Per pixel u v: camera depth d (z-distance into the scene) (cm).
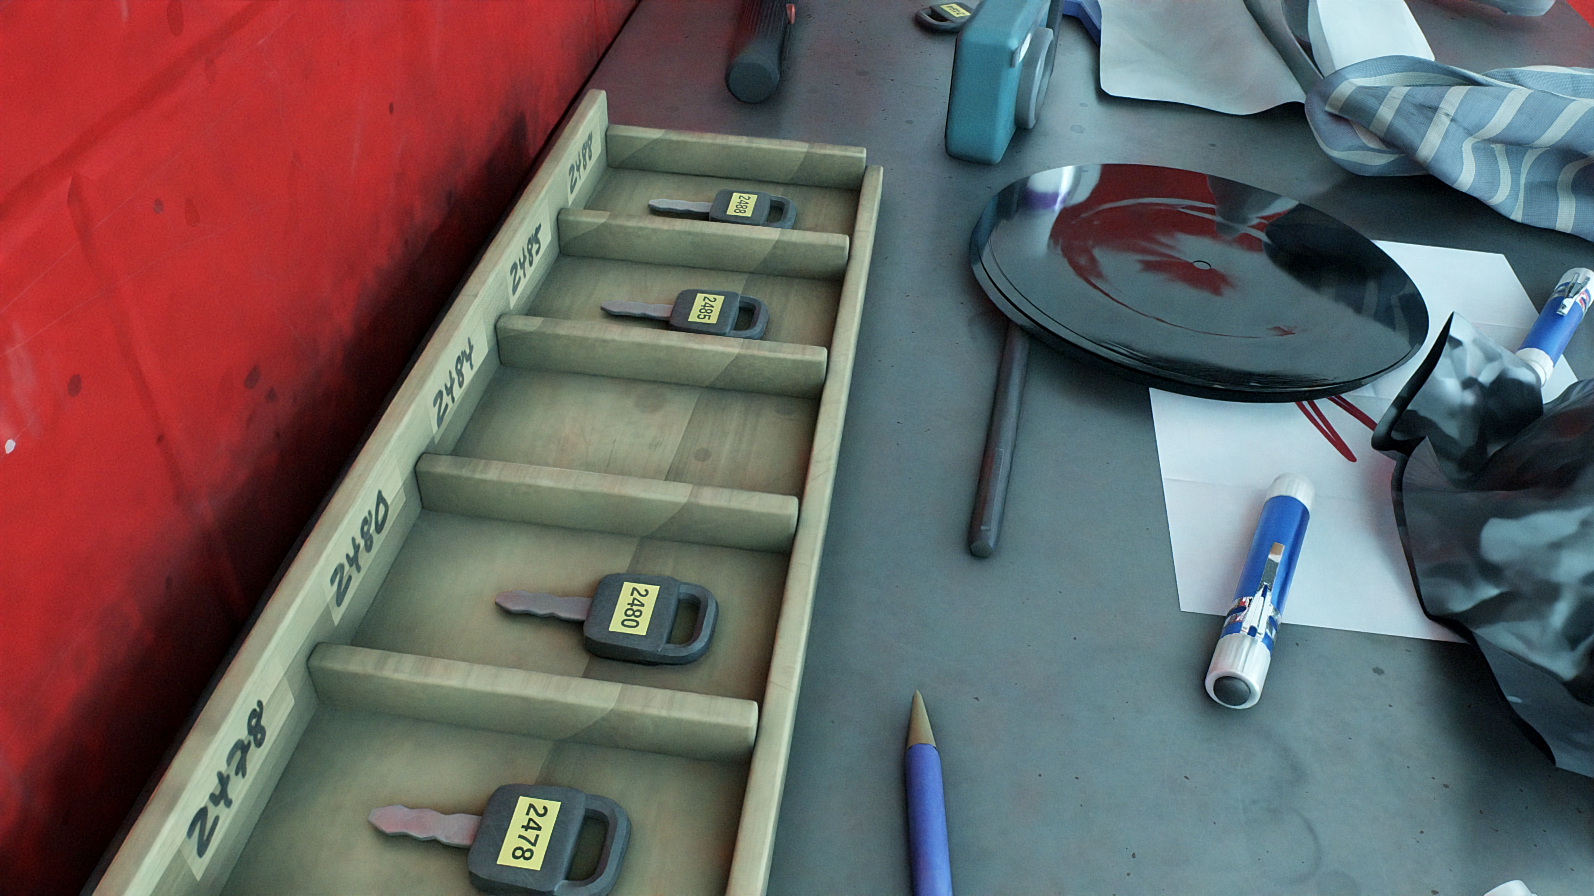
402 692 30.3
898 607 35.5
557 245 47.9
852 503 38.8
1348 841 29.9
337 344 38.7
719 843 28.7
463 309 39.3
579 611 33.5
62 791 27.2
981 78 53.9
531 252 44.6
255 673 27.9
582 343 41.5
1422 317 47.5
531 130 55.5
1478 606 35.0
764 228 47.0
